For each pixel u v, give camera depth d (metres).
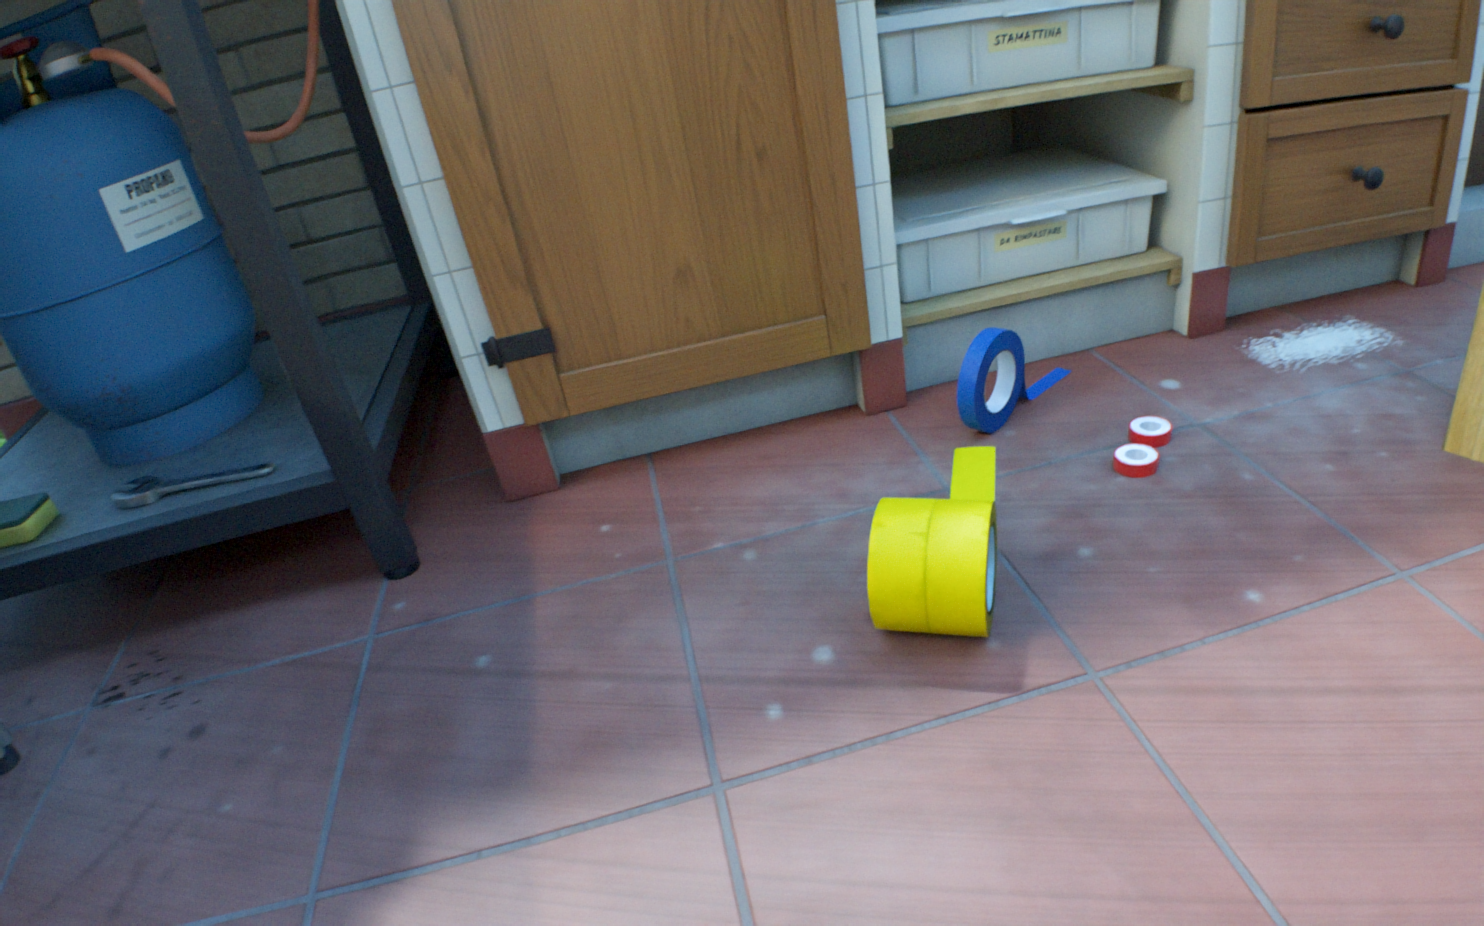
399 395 1.124
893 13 1.027
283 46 1.272
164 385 1.001
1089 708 0.710
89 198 0.876
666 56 0.893
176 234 0.972
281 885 0.655
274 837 0.697
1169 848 0.594
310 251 1.438
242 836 0.701
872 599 0.755
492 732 0.775
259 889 0.654
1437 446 0.954
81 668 0.931
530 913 0.615
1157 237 1.275
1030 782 0.657
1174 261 1.226
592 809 0.689
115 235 0.908
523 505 1.108
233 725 0.822
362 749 0.775
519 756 0.746
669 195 0.966
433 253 0.945
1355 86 1.098
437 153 0.876
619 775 0.715
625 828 0.670
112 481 1.016
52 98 0.976
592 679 0.817
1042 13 1.045
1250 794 0.620
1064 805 0.636
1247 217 1.160
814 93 0.943
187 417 1.052
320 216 1.414
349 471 0.923
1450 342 1.161
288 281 0.812
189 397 1.040
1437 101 1.140
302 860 0.675
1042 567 0.870
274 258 0.797
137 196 0.919
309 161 1.371
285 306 0.822
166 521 0.902
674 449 1.182
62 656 0.956
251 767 0.770
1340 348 1.182
